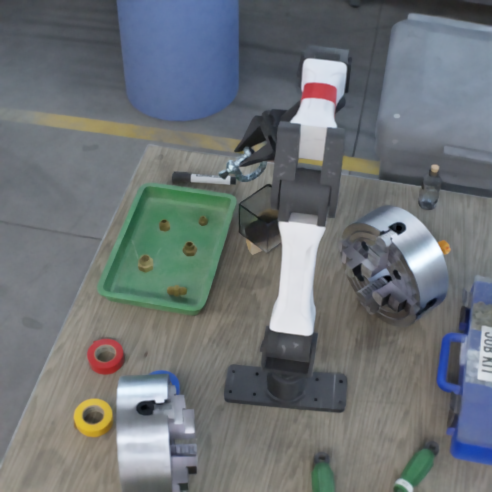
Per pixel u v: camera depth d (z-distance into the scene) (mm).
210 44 2880
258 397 1304
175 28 2784
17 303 2467
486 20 3648
